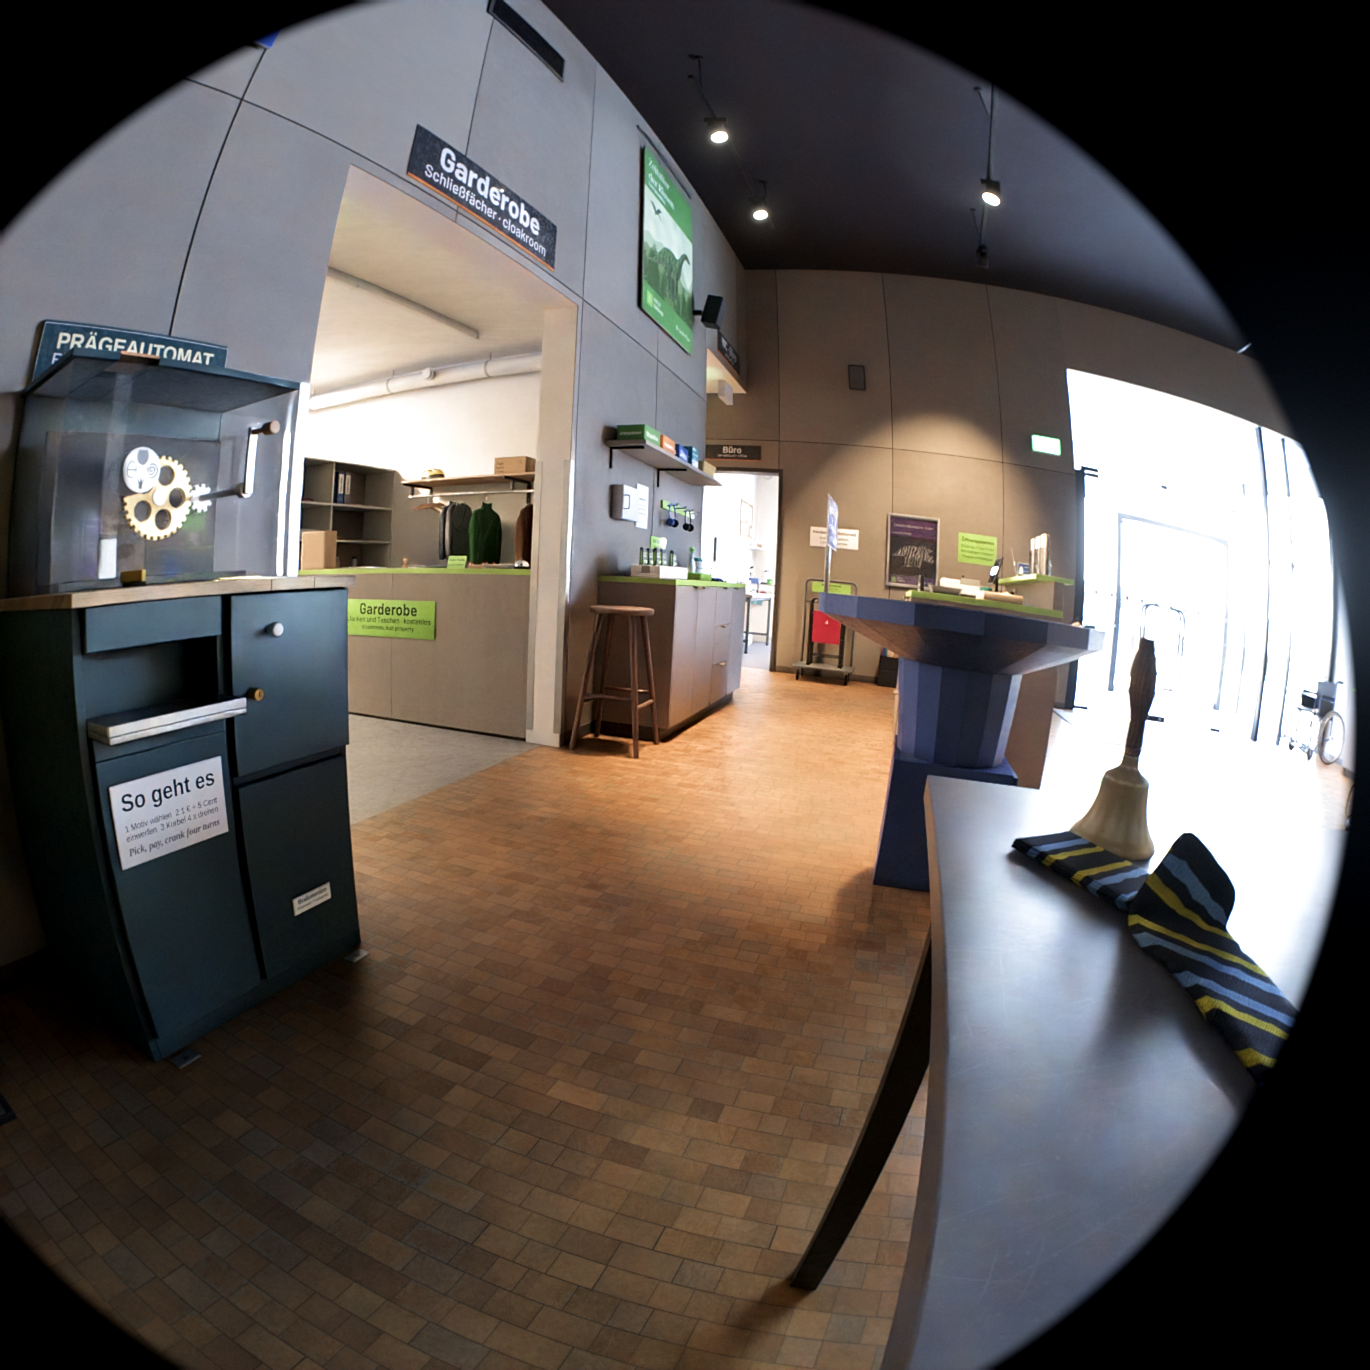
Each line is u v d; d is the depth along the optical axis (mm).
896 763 2014
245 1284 615
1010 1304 96
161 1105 947
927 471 6153
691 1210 874
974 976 267
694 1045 1326
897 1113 598
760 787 3150
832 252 5570
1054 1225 119
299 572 4326
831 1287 679
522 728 3819
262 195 1388
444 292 4219
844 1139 1011
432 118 1868
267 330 1608
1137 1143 138
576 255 3117
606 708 4035
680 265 4455
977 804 518
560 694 3686
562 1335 625
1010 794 545
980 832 453
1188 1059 170
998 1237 122
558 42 2398
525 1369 559
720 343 5694
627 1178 951
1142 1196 114
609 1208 882
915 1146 961
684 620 3943
